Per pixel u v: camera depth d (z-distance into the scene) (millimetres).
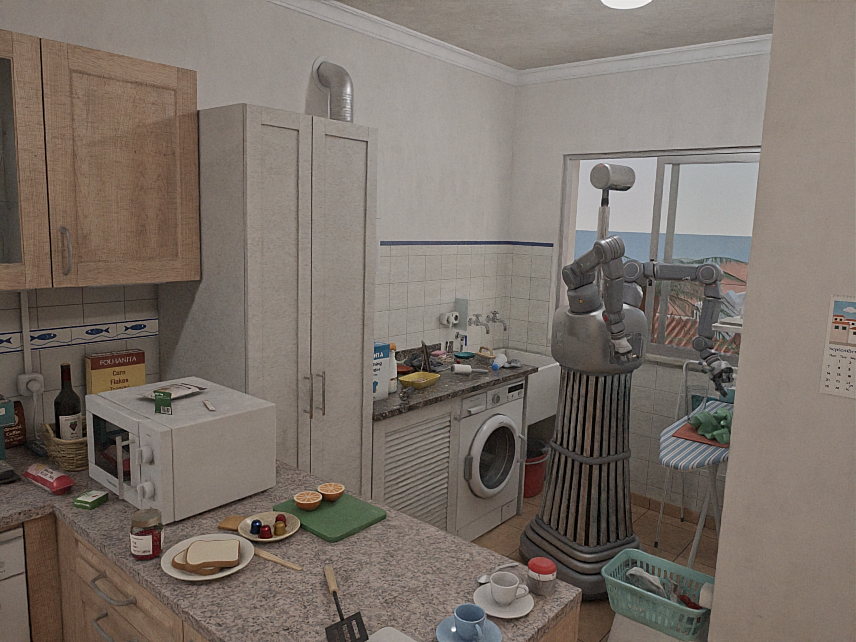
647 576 2461
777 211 1937
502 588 1275
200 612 1254
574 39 3395
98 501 1691
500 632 1199
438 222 3774
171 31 2418
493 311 4244
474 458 3240
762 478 2034
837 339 1862
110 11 2243
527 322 4317
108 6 2235
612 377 2912
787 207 1919
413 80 3466
